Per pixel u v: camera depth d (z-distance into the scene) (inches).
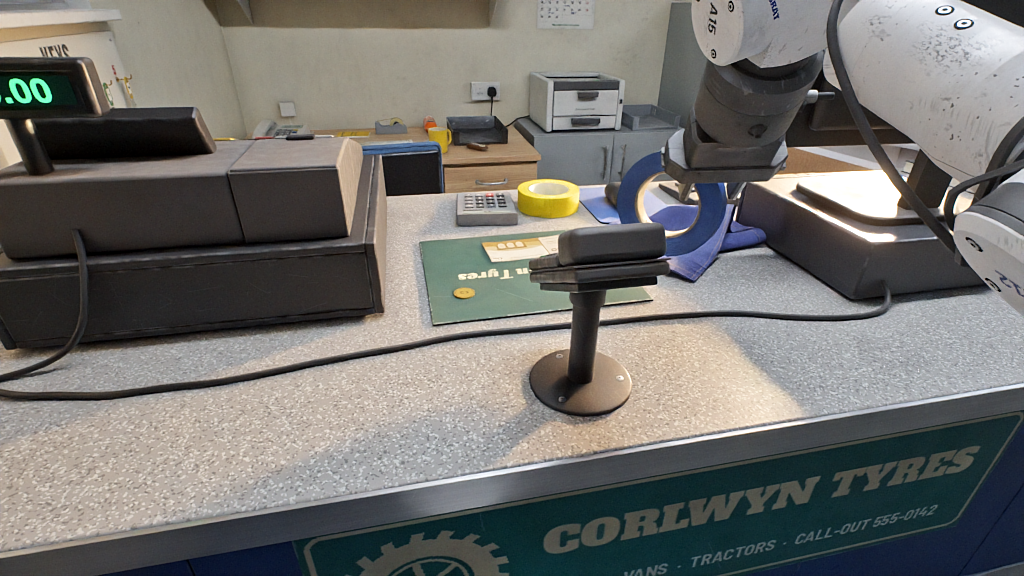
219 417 19.50
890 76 11.17
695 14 15.19
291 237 23.63
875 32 11.41
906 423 21.45
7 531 15.22
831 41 12.07
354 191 28.14
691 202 39.99
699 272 30.32
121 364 22.19
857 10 11.79
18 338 22.32
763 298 28.22
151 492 16.50
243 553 23.02
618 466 18.67
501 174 88.59
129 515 15.76
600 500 26.83
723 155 19.86
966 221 8.50
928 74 10.49
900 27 11.03
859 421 20.64
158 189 21.44
